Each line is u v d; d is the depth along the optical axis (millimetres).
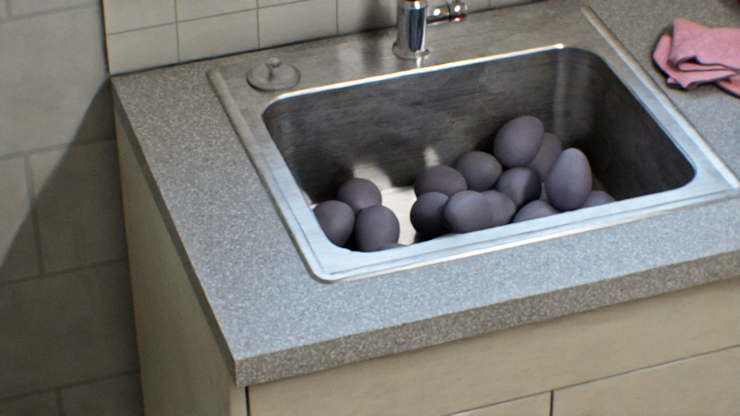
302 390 2128
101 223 2616
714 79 2442
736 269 2192
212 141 2356
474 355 2185
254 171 2303
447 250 2167
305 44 2546
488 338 2178
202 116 2403
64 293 2660
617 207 2237
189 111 2412
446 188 2484
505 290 2114
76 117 2509
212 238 2193
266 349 2032
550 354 2225
